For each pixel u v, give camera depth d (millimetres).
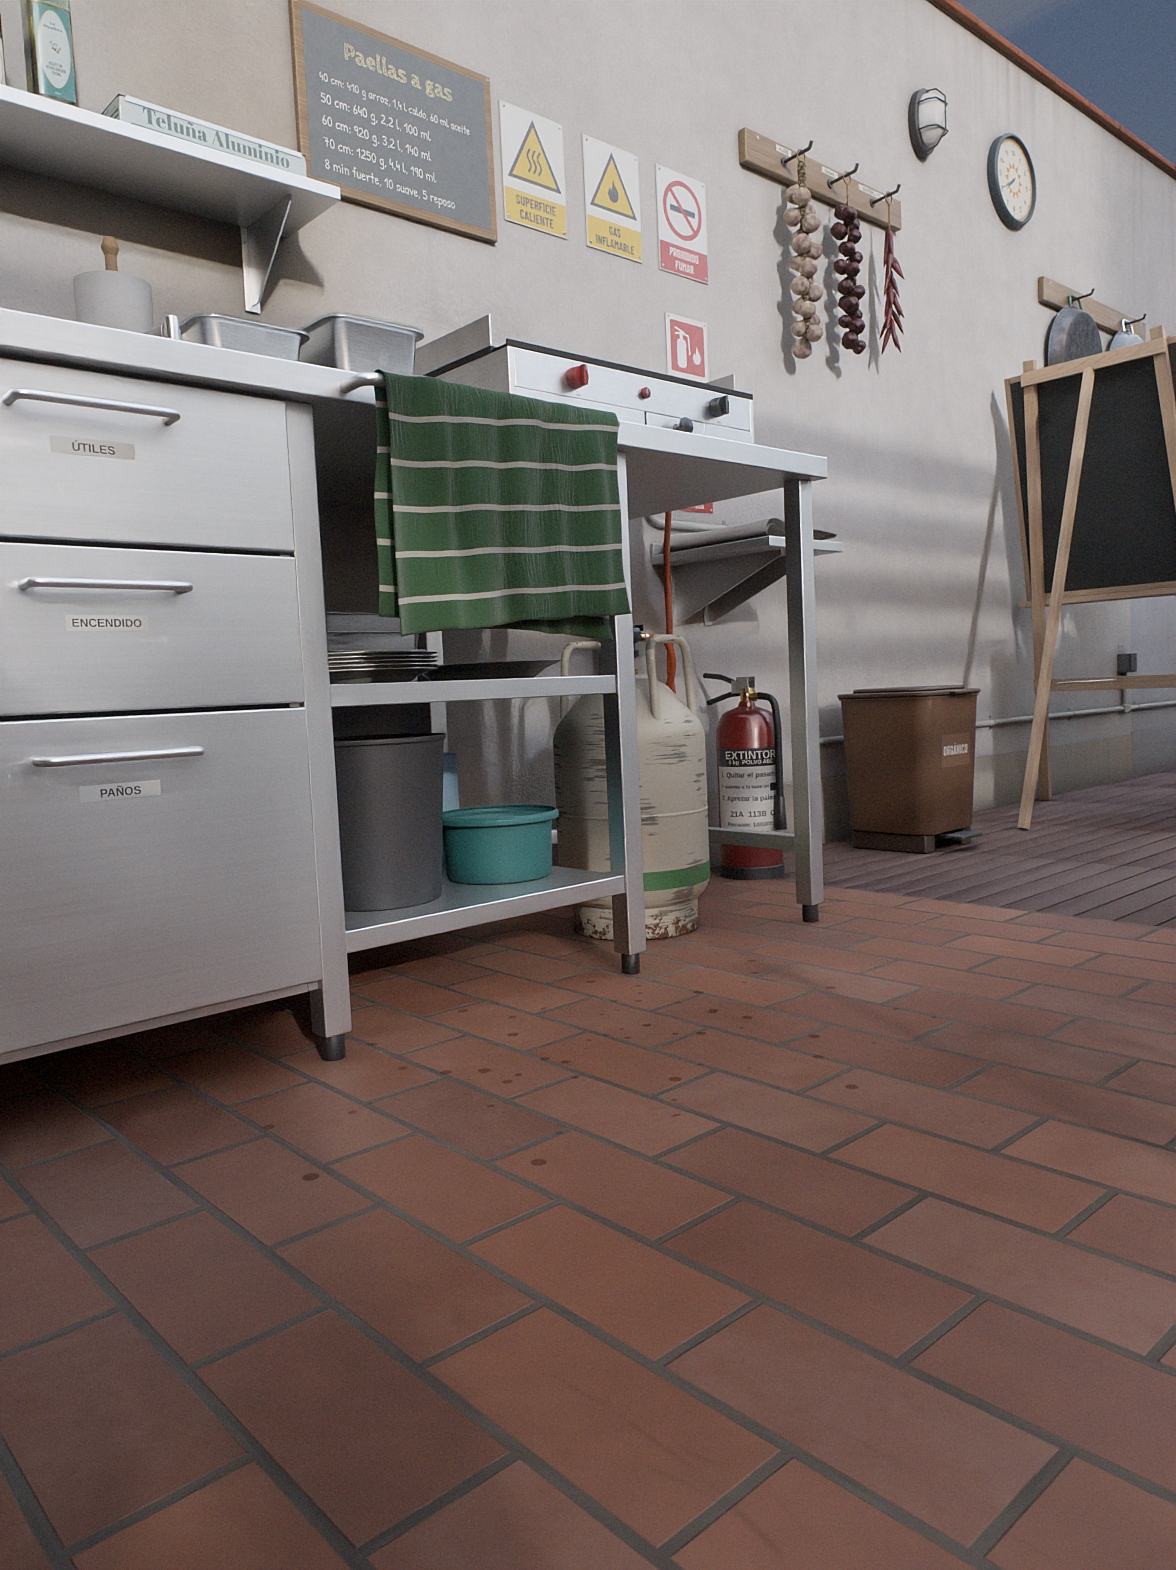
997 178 3702
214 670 1314
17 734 1171
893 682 3423
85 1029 1226
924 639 3536
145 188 1806
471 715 2341
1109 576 3638
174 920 1290
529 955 1990
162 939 1281
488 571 1462
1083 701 4331
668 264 2697
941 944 1933
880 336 3239
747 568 2566
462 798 2331
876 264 3298
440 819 1661
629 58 2596
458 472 1440
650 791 2016
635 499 2222
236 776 1336
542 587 1547
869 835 3036
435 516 1416
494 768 2386
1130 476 3506
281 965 1383
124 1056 1514
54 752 1196
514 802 2426
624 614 1649
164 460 1267
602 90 2541
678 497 2222
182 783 1292
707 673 2779
